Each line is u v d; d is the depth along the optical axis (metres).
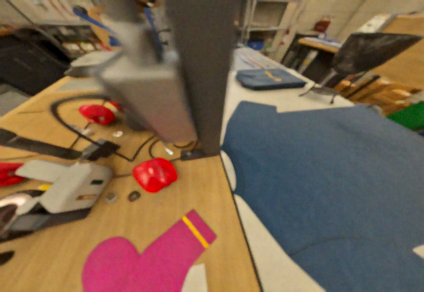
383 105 1.604
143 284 0.153
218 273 0.164
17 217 0.154
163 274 0.161
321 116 0.414
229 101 0.474
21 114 0.377
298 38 2.654
